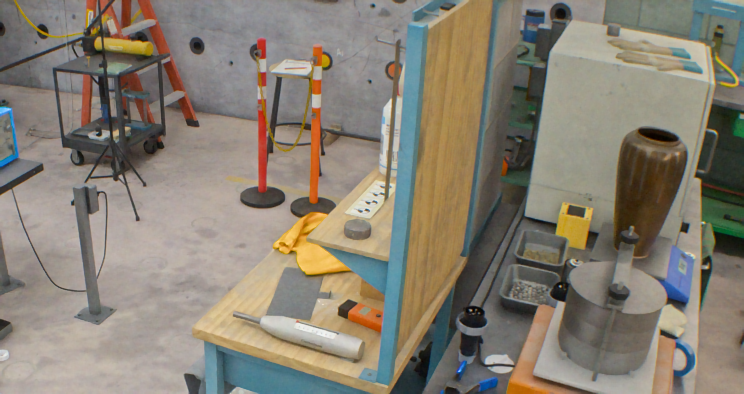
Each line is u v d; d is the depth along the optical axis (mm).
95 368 3210
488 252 2627
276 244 2191
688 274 2091
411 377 2811
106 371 3190
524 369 1614
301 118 5425
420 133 1435
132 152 5198
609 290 1408
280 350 1800
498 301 2076
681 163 1902
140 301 3627
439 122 1544
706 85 1961
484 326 1779
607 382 1517
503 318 2007
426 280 1794
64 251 4070
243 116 5668
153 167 4962
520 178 4154
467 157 1875
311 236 1598
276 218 4282
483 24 1706
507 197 4414
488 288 2134
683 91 2007
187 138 5372
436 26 1365
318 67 3889
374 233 1599
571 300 1551
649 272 2036
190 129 5522
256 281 2061
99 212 4443
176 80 5459
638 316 1449
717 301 3409
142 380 3130
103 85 5143
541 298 2054
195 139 5349
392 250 1504
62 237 4204
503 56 2369
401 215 1456
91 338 3392
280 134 5368
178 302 3606
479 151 1952
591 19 4081
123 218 4363
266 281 2059
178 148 5220
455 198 1861
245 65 5447
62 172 4968
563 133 2268
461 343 1835
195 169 4904
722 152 4011
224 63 5528
